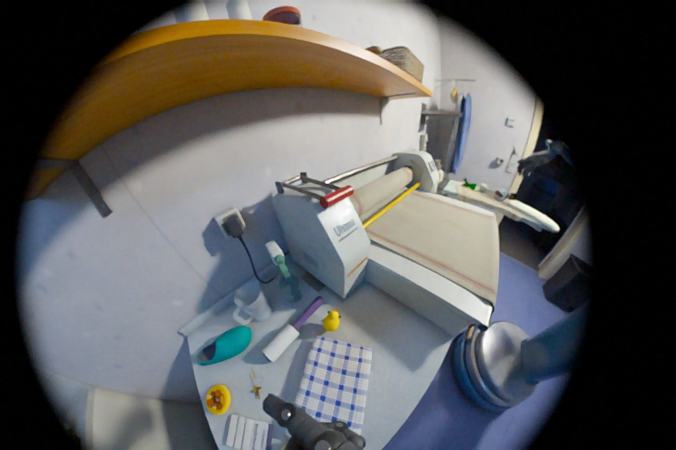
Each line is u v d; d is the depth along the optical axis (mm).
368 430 209
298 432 90
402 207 554
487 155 808
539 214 386
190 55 78
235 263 477
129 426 260
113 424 211
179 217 307
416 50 382
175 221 305
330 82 286
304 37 105
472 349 596
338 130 456
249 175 370
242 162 340
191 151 254
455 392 596
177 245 333
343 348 325
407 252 384
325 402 249
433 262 339
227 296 499
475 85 491
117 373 306
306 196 315
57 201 101
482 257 300
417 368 266
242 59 125
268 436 226
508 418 320
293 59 156
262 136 331
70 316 172
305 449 80
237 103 250
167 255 325
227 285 495
